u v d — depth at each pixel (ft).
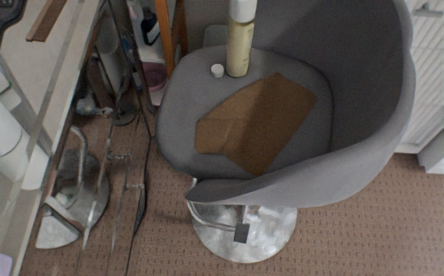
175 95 2.593
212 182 2.270
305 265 4.121
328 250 4.204
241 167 2.334
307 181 1.691
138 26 4.150
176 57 5.015
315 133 2.459
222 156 2.362
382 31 2.148
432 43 3.029
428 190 4.572
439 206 4.474
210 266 4.099
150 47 4.007
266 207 4.274
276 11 2.653
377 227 4.340
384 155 1.648
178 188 4.532
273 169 2.330
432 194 4.547
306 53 2.740
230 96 2.532
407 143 4.475
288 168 1.719
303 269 4.100
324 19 2.533
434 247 4.235
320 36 2.630
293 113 2.512
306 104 2.551
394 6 2.022
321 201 1.900
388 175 4.662
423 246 4.239
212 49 2.806
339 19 2.469
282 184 1.732
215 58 2.748
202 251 4.175
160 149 2.434
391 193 4.546
